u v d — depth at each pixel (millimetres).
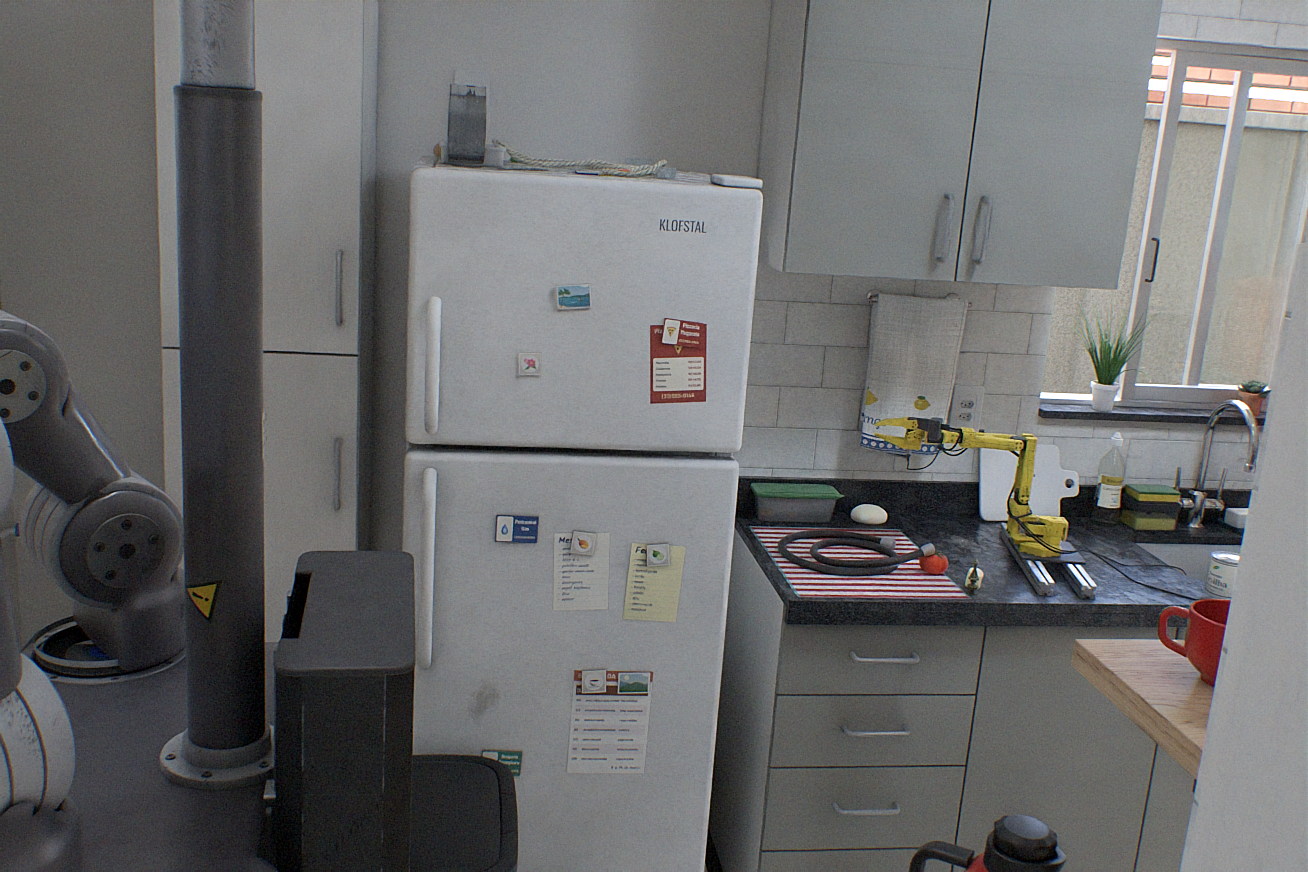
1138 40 2558
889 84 2507
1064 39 2536
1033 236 2628
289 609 898
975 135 2557
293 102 2273
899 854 2658
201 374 811
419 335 2151
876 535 2888
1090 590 2569
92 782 859
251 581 858
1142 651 951
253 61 789
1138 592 2637
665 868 2477
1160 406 3183
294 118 2280
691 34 2745
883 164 2545
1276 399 707
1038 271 2649
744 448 2992
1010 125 2563
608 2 2704
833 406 2999
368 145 2464
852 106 2507
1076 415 3068
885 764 2600
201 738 874
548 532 2271
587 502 2268
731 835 2878
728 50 2765
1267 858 702
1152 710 857
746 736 2765
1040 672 2600
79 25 2565
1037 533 2732
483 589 2280
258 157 800
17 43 2557
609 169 2281
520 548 2271
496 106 2723
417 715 2321
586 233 2150
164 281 2317
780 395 2973
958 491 3081
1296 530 687
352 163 2314
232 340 809
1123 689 895
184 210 790
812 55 2471
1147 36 2559
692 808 2453
